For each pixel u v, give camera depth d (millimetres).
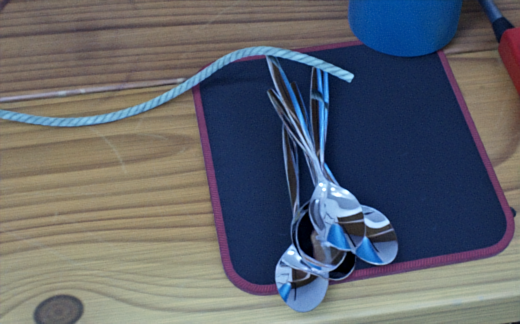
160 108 519
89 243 462
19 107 519
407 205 472
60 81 532
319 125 475
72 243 462
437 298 442
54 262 455
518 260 455
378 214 454
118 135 506
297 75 530
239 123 507
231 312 437
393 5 507
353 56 540
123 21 563
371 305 439
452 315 453
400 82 526
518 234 465
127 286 446
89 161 495
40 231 466
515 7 571
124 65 540
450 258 452
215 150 495
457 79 532
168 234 465
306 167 488
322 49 543
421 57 539
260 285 443
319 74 496
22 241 463
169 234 465
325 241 441
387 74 530
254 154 493
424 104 516
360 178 483
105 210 474
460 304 443
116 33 557
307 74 530
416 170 486
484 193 477
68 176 488
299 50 543
